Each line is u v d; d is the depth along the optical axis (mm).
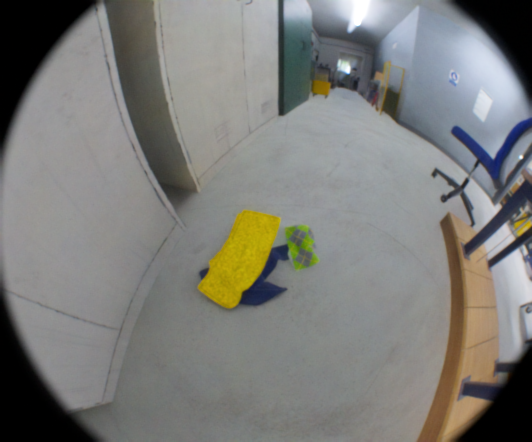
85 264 146
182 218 572
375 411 120
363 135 1106
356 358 277
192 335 325
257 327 356
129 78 202
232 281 399
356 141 999
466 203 493
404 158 939
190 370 251
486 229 174
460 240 350
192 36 184
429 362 168
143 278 359
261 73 671
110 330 183
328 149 879
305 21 636
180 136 436
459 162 1331
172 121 371
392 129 1470
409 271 418
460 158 1265
